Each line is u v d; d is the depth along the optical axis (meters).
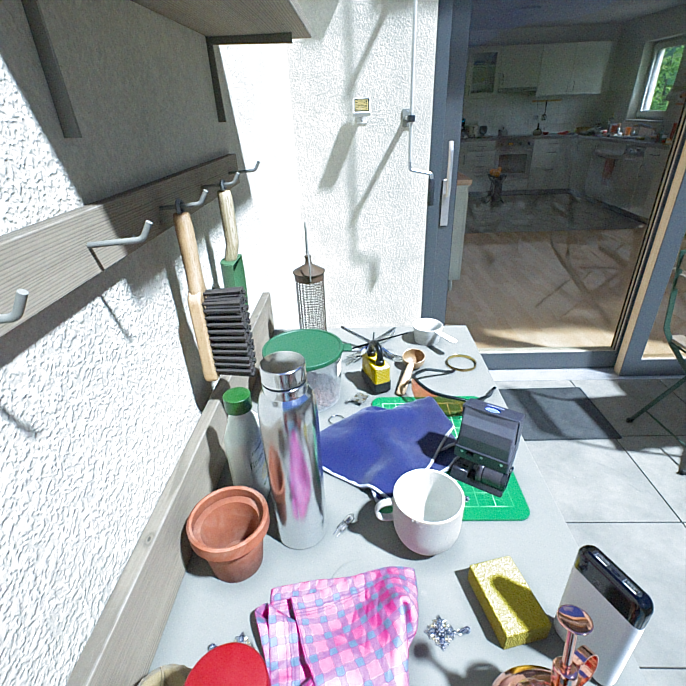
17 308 0.248
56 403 0.387
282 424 0.482
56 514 0.384
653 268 2.161
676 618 1.317
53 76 0.381
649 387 2.364
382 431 0.735
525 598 0.491
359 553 0.578
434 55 1.735
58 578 0.385
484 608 0.503
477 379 0.932
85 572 0.423
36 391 0.364
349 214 2.047
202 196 0.548
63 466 0.395
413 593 0.515
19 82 0.352
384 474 0.671
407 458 0.696
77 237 0.393
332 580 0.544
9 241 0.316
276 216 1.454
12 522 0.336
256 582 0.548
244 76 1.069
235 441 0.582
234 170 0.902
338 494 0.668
